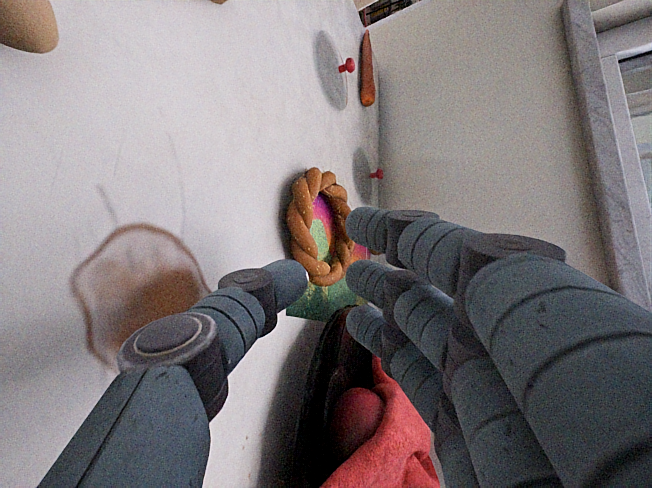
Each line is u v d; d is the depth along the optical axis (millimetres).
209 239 190
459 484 93
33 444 110
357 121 478
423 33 607
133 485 58
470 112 519
